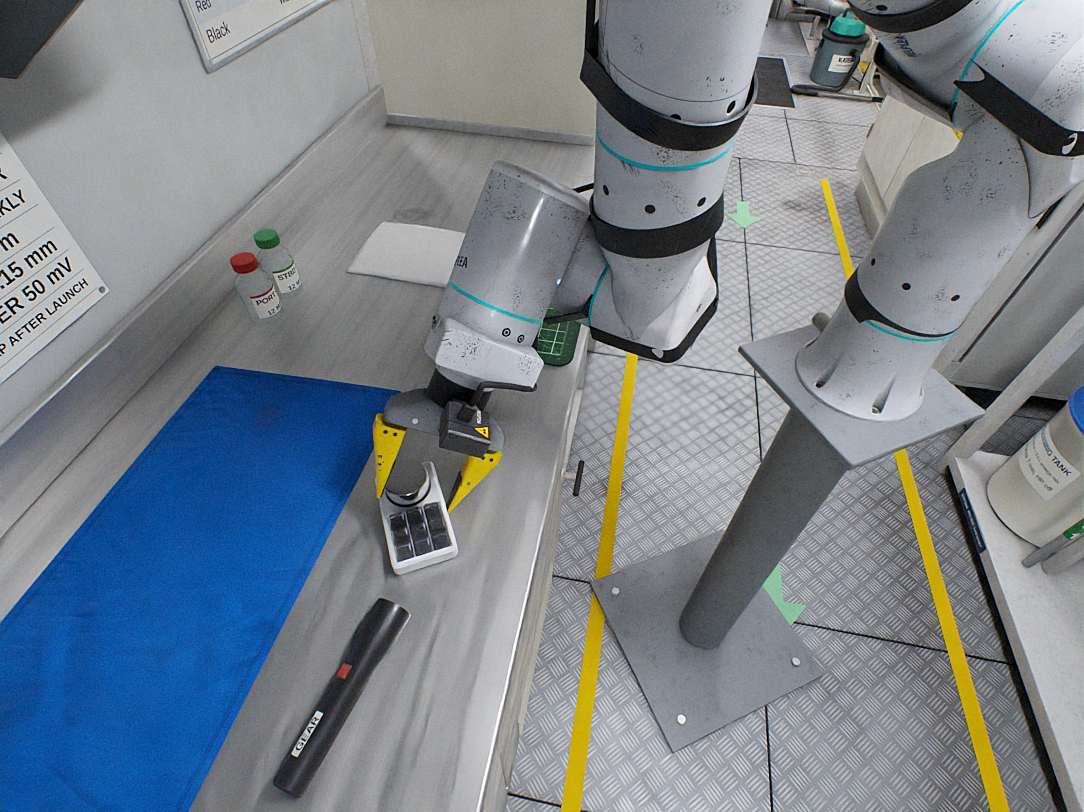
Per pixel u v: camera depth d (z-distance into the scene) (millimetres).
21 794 454
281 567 587
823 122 3590
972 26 434
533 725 1280
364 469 673
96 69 638
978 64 469
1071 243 1474
